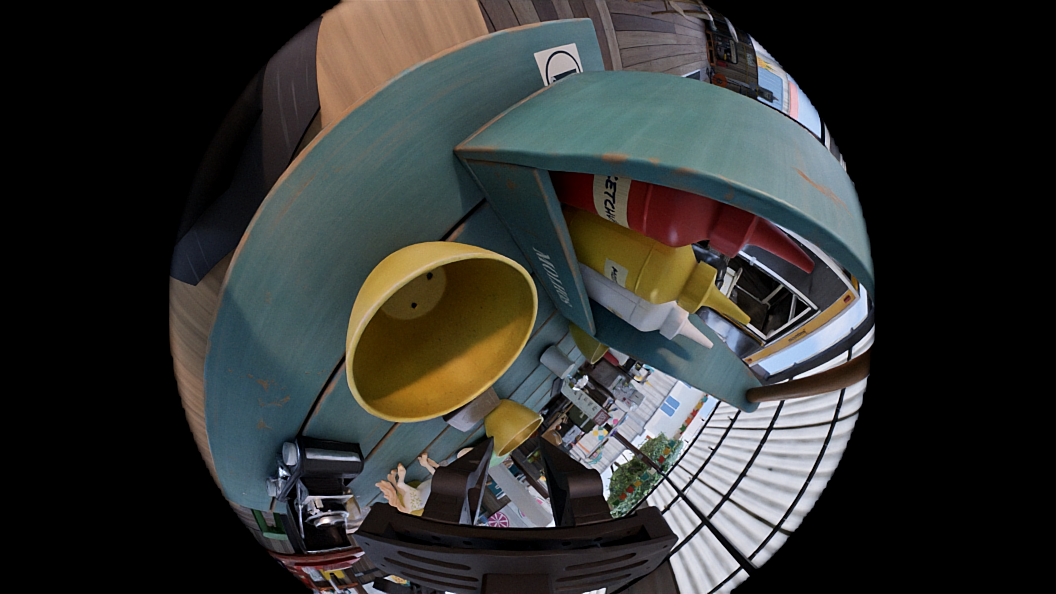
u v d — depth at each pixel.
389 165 0.088
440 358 0.143
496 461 0.468
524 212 0.116
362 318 0.057
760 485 0.913
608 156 0.053
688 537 1.177
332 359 0.118
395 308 0.133
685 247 0.129
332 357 0.117
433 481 0.089
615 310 0.232
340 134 0.063
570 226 0.180
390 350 0.121
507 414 0.314
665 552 0.050
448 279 0.150
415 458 0.279
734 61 1.041
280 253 0.069
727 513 1.034
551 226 0.108
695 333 0.186
